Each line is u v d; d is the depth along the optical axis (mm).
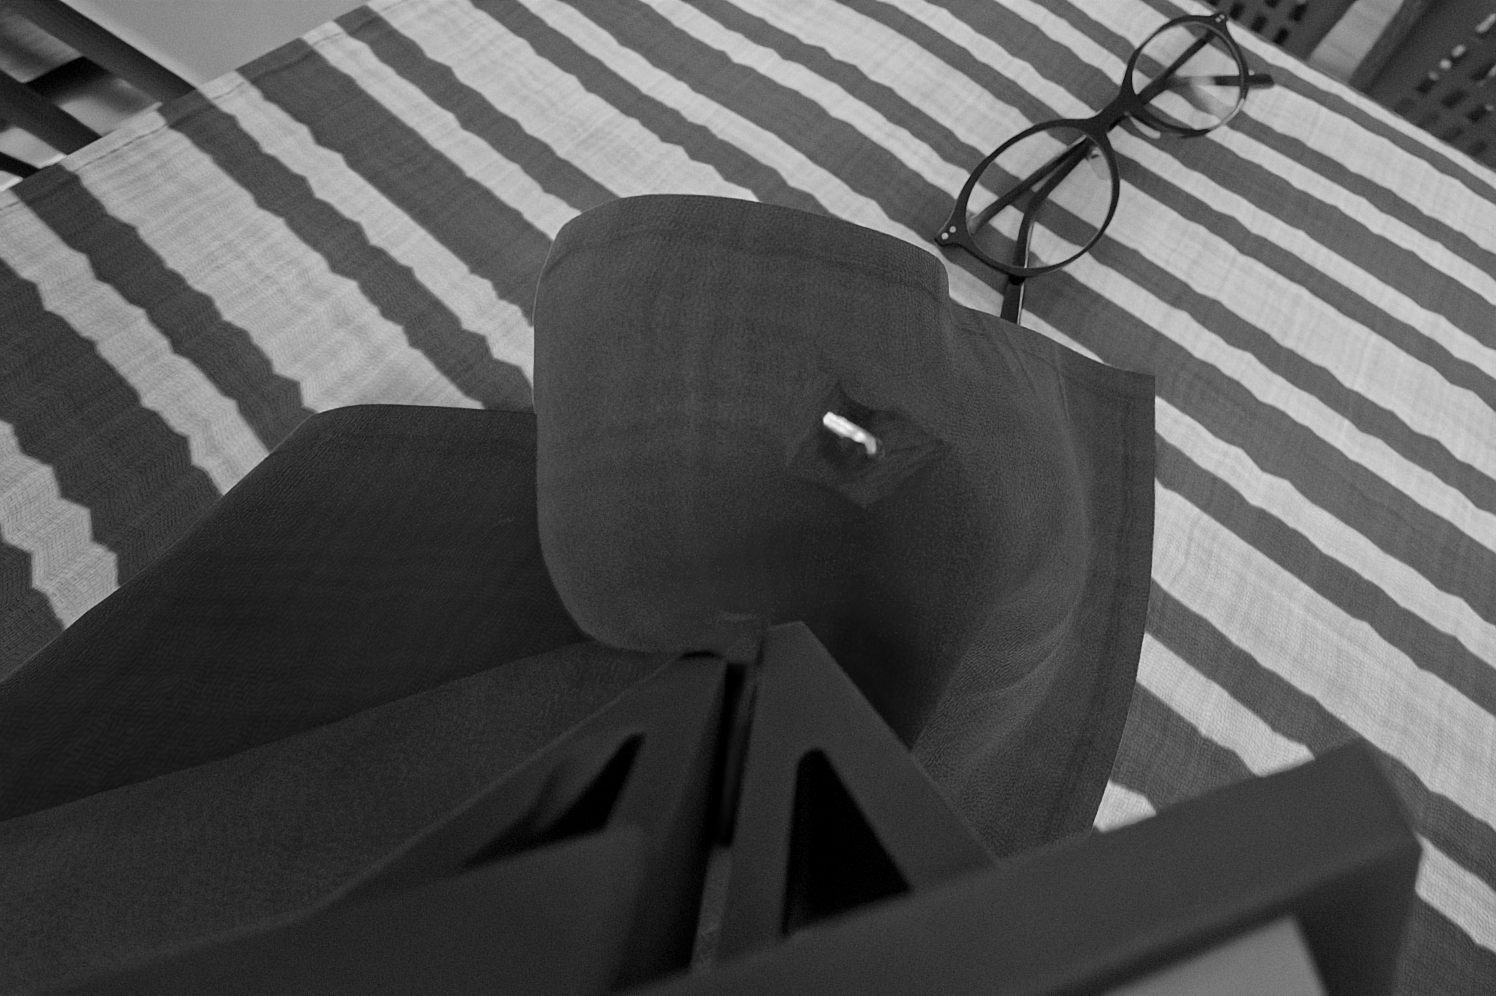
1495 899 169
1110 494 196
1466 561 210
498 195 225
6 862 91
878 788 75
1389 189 278
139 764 130
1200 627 187
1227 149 274
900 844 71
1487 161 1117
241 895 85
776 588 97
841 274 115
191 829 90
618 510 88
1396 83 1101
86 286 191
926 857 70
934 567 103
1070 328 223
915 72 264
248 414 182
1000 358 150
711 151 234
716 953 62
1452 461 225
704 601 88
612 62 259
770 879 67
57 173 203
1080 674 174
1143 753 171
